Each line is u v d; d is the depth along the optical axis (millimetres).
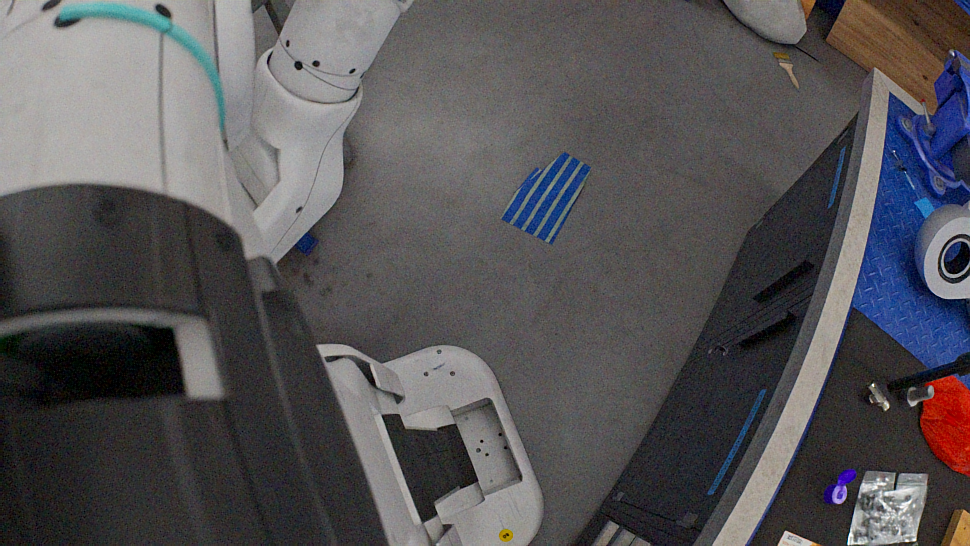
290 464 98
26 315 65
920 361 580
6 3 130
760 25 1851
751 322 1026
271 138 377
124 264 79
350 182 1742
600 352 1519
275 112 360
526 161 1738
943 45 1486
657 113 1790
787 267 900
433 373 1144
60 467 56
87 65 92
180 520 66
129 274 80
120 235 81
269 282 120
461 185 1718
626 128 1770
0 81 80
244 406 91
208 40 149
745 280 1265
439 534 476
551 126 1782
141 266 82
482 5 2006
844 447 554
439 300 1593
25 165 75
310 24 315
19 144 76
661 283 1579
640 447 1323
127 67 101
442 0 2028
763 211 1646
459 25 1968
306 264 1651
